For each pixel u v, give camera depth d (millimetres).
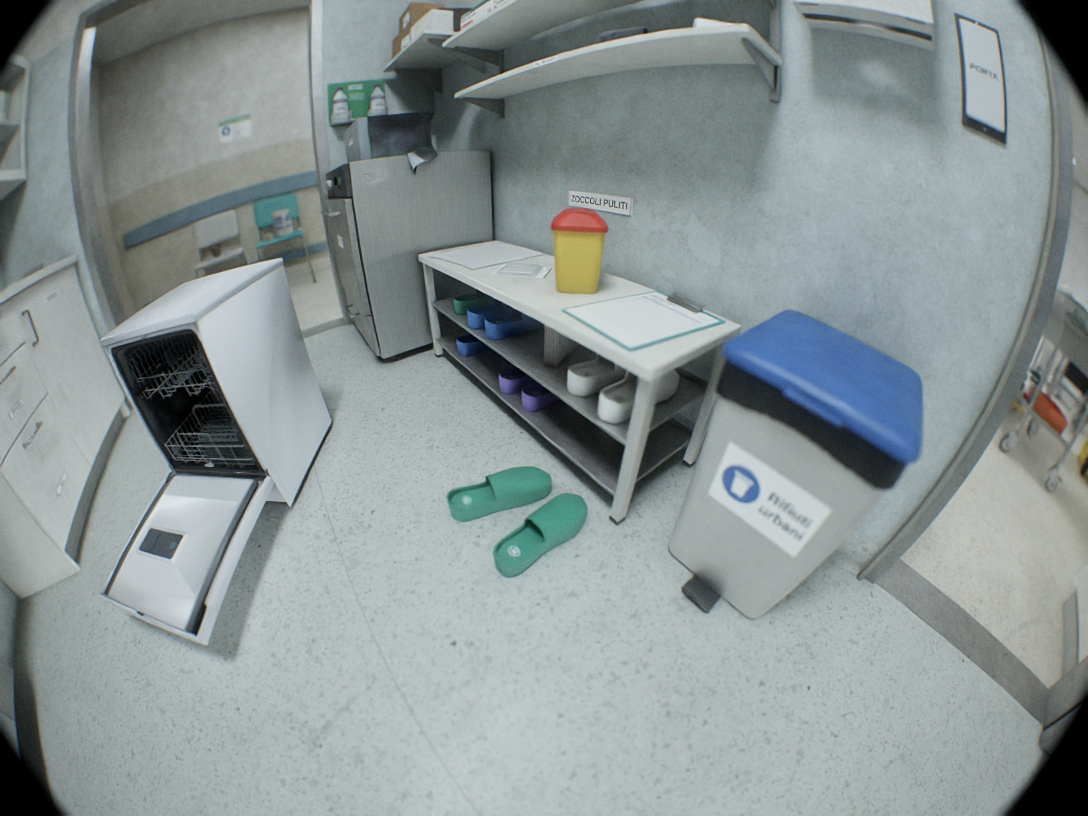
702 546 680
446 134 1569
